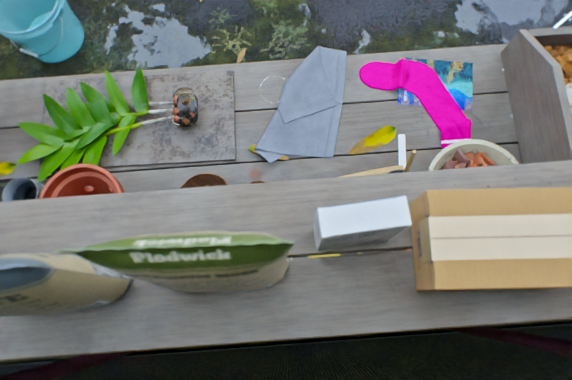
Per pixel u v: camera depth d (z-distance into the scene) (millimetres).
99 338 557
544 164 598
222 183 1054
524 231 499
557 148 936
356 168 1088
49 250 582
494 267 491
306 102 1121
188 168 1094
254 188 597
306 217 587
